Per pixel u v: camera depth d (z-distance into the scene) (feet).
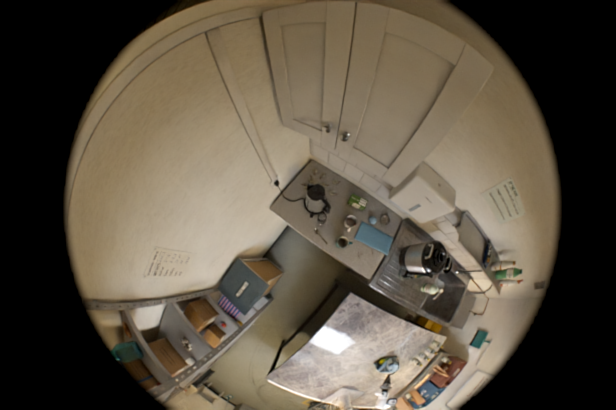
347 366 2.270
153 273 1.104
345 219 3.280
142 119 0.414
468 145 0.982
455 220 2.009
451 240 2.465
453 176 1.514
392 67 0.580
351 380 2.002
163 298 1.364
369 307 2.947
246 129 1.593
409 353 2.187
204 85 0.755
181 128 0.863
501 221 0.959
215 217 2.109
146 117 0.442
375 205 3.563
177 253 1.551
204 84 0.747
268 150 2.359
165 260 1.327
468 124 0.795
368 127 1.252
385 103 0.905
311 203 3.027
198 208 1.667
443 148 1.356
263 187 2.956
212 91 0.880
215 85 0.854
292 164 3.434
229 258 3.274
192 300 2.368
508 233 0.840
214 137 1.306
